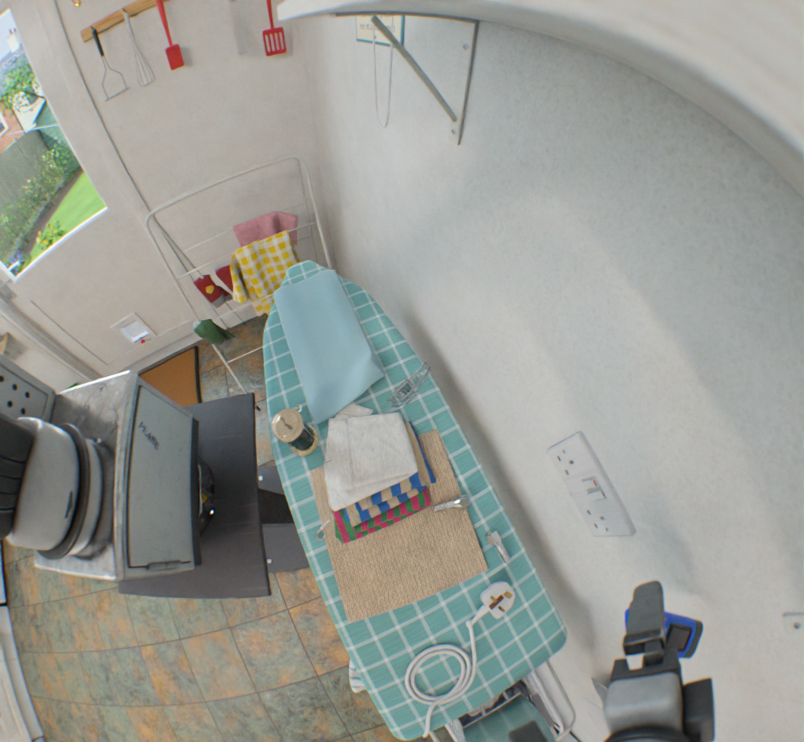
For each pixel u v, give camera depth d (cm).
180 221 102.4
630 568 27.1
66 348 108.9
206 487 42.3
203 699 71.1
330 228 148.1
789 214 6.4
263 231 105.0
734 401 13.1
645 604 14.5
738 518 13.1
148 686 66.5
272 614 98.1
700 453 16.7
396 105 40.8
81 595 79.8
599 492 29.2
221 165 94.6
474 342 49.9
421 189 46.1
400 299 80.1
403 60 32.8
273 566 107.2
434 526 44.5
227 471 46.5
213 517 42.3
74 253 82.1
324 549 42.3
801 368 7.8
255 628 93.9
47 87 30.1
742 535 12.5
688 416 17.4
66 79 31.6
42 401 23.5
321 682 85.1
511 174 27.1
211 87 68.4
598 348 25.4
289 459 49.0
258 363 155.8
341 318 62.2
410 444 48.7
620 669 10.9
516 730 11.3
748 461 12.3
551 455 37.4
